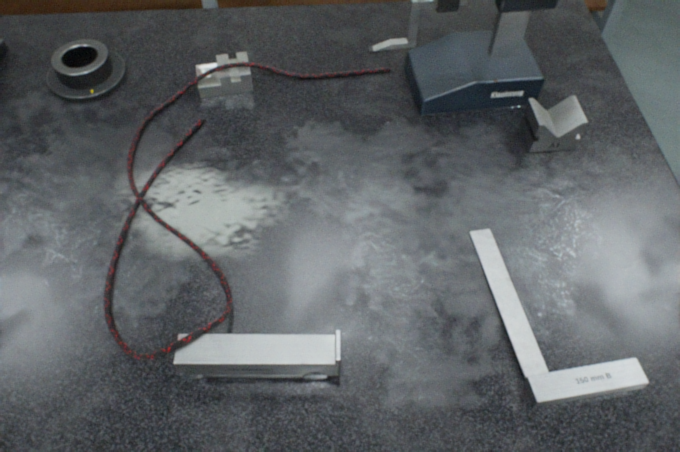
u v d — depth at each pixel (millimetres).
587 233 576
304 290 537
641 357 502
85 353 501
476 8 788
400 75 709
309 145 642
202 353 465
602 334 514
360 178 615
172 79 702
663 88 2036
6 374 489
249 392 482
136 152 634
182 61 721
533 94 665
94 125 657
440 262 556
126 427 465
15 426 465
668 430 467
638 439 462
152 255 558
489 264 551
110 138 645
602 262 557
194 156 631
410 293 536
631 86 2041
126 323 517
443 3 596
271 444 458
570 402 479
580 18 777
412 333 513
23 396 479
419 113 670
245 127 657
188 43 741
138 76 704
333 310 526
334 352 467
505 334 514
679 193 606
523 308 528
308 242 568
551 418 472
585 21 773
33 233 572
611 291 539
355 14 778
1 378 487
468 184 611
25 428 464
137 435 461
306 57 727
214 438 461
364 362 498
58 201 595
